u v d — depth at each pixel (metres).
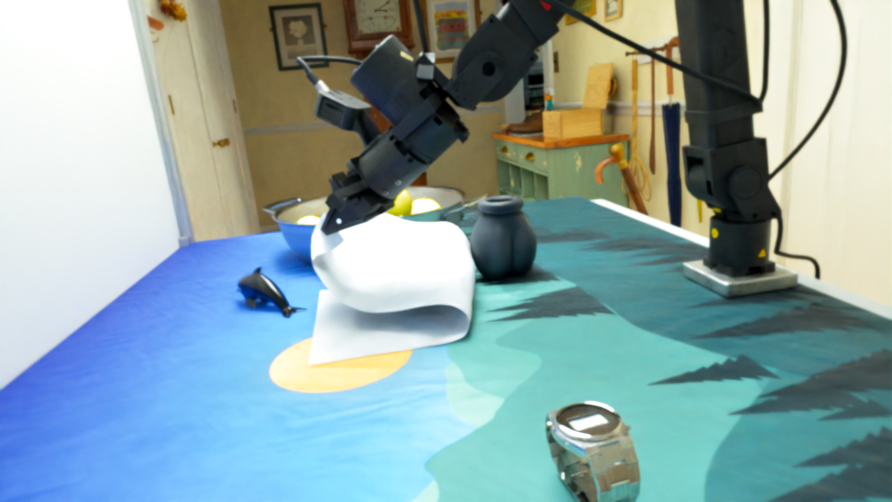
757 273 0.608
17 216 0.593
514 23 0.521
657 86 2.173
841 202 1.407
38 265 0.619
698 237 0.835
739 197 0.566
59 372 0.560
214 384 0.504
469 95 0.525
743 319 0.537
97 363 0.573
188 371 0.535
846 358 0.449
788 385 0.418
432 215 0.816
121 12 0.942
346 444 0.396
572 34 2.924
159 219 0.992
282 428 0.423
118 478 0.381
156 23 1.853
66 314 0.661
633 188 1.739
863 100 1.318
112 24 0.899
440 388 0.461
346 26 3.990
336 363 0.523
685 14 0.554
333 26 4.240
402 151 0.560
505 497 0.329
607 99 2.617
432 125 0.536
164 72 1.992
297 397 0.467
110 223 0.803
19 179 0.605
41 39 0.684
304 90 4.318
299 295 0.728
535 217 1.053
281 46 4.209
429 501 0.332
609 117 2.621
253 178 4.416
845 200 1.400
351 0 3.965
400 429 0.408
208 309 0.707
